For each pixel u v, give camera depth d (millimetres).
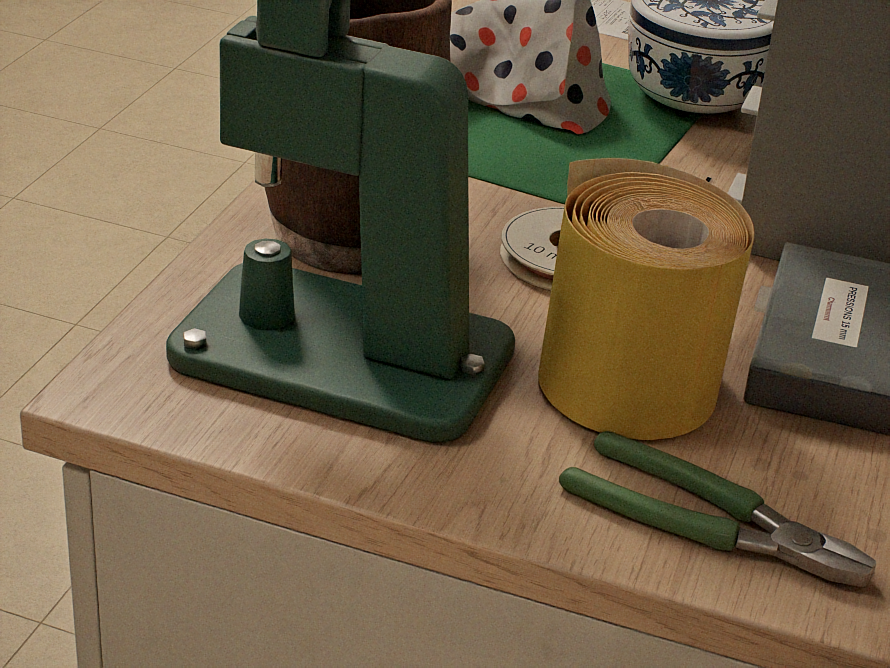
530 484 949
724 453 984
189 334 1011
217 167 3119
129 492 975
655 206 980
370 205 953
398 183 939
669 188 1000
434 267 959
